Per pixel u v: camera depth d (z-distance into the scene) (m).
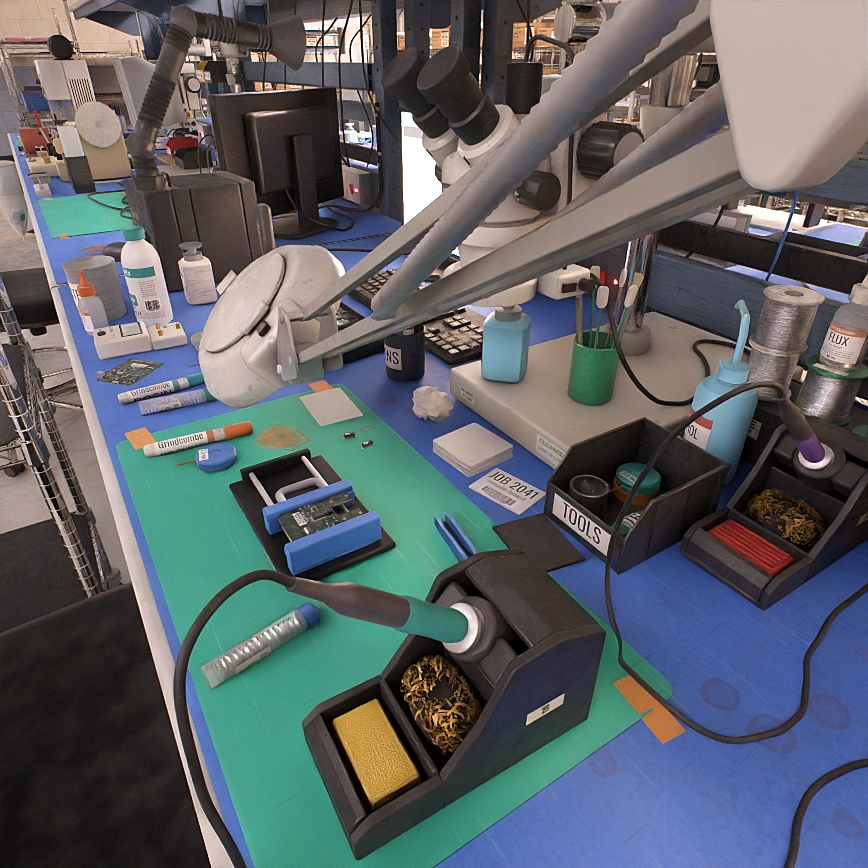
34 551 1.343
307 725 0.405
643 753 0.416
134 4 2.731
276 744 0.420
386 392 0.865
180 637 0.498
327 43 7.708
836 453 0.535
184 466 0.707
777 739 0.424
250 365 0.620
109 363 0.951
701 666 0.474
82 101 3.826
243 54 2.207
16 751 0.697
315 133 1.603
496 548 0.586
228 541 0.597
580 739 0.422
